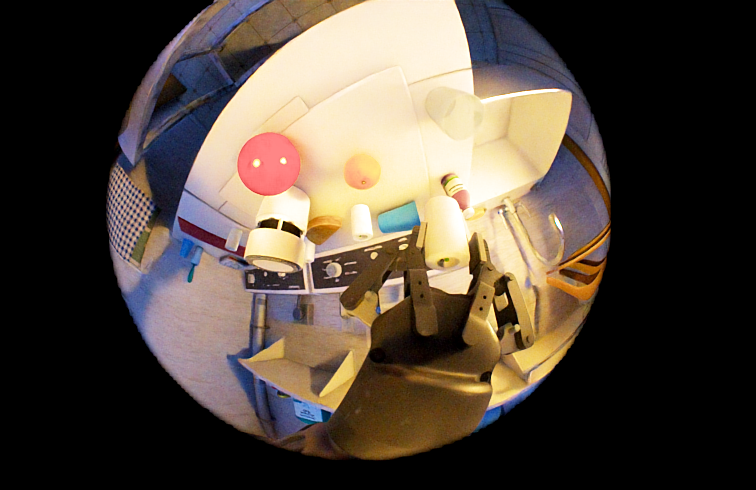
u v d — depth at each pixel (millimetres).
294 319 677
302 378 381
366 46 122
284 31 455
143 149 151
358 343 531
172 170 538
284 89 156
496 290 78
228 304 683
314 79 152
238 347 575
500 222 520
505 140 553
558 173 399
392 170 270
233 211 357
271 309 839
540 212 417
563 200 346
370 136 212
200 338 394
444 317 66
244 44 440
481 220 574
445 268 132
